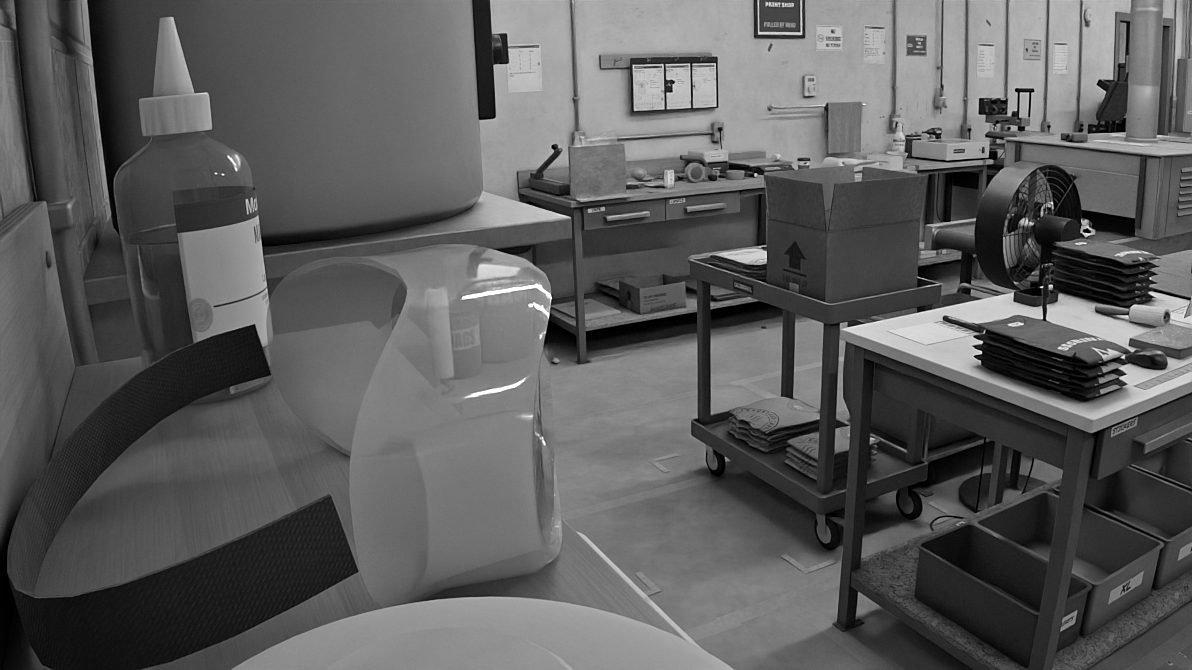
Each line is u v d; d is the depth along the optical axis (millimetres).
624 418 4147
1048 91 7248
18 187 393
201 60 647
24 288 318
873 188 2713
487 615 123
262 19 645
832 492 2965
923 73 6539
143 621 170
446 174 773
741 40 5756
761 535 3055
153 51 652
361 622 123
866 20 6184
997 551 2261
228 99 657
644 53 5466
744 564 2878
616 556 2962
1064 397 1755
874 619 2536
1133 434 1758
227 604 173
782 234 2899
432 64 739
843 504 2895
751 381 4562
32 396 303
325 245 689
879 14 6226
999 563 2259
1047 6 7032
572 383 4635
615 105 5459
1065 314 2339
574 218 4718
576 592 227
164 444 327
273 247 692
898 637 2441
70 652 177
